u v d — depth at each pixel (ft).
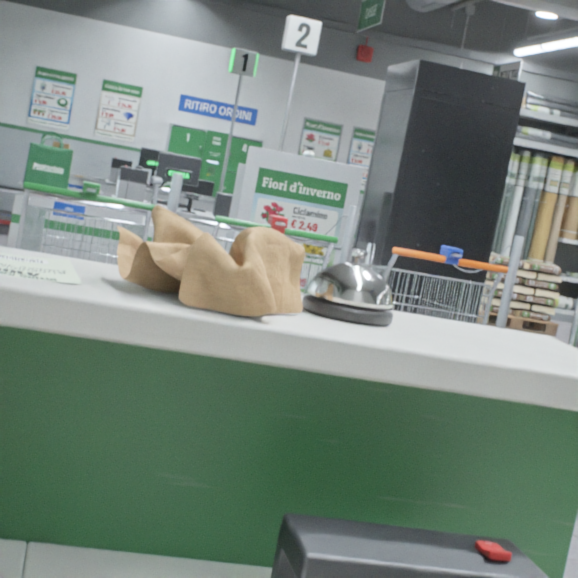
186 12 43.818
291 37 23.726
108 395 3.058
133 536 3.127
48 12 42.806
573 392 2.971
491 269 15.641
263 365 3.132
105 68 43.511
